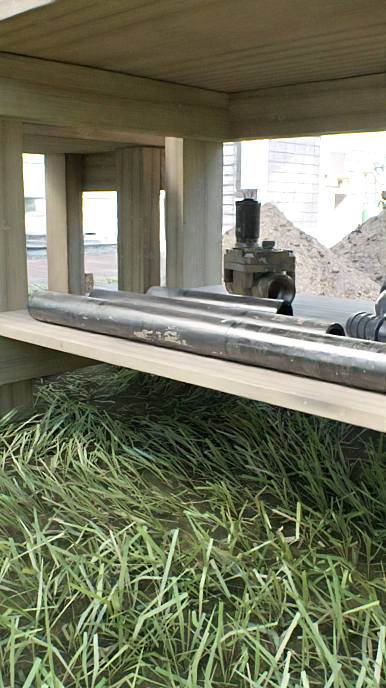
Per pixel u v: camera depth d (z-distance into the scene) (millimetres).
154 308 580
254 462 646
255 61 722
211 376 486
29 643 366
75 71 740
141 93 814
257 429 756
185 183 947
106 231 4418
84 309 629
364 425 404
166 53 686
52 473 646
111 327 604
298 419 799
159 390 939
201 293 689
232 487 617
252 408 858
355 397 428
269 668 372
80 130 880
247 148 4080
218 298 670
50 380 988
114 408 855
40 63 706
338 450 643
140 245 1014
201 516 552
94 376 1013
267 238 1672
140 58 711
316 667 372
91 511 513
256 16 547
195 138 928
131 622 399
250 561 470
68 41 635
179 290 709
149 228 1013
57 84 726
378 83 774
